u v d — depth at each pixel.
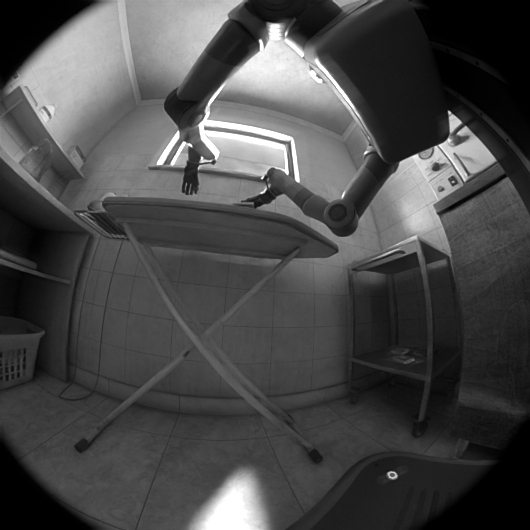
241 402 0.615
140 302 0.651
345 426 0.454
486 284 0.174
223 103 1.263
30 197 0.241
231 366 0.534
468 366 0.171
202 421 0.504
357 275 0.983
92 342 0.520
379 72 0.087
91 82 0.389
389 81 0.092
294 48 0.131
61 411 0.201
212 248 0.655
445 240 0.596
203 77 0.175
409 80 0.077
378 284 1.015
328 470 0.241
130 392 0.500
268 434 0.458
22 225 0.359
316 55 0.097
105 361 0.515
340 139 1.575
